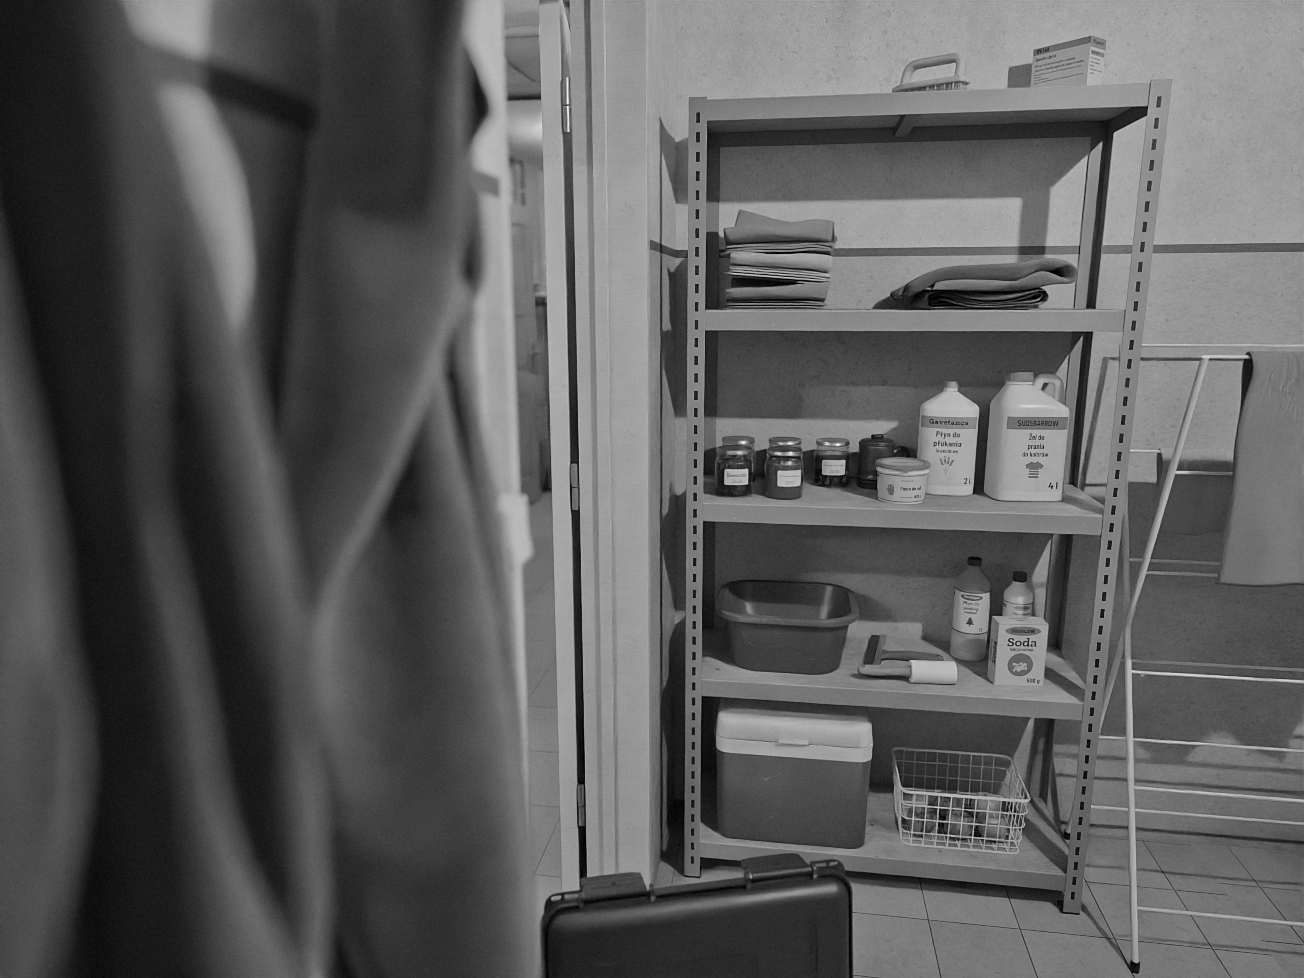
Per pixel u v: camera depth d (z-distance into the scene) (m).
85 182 0.234
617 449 1.897
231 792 0.341
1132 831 1.930
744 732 2.123
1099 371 2.145
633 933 1.353
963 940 1.992
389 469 0.485
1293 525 1.684
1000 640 2.038
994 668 2.059
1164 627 2.246
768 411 2.281
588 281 1.833
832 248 1.924
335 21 0.489
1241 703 2.257
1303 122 1.978
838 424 2.262
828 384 2.245
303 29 0.540
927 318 1.853
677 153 2.185
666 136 2.018
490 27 0.861
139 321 0.239
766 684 2.073
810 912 1.405
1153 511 2.038
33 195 0.237
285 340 0.528
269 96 0.505
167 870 0.274
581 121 1.770
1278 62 1.962
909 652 2.190
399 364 0.473
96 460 0.248
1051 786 2.375
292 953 0.376
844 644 2.136
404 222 0.482
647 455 1.891
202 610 0.327
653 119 1.833
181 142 0.296
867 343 2.210
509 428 0.954
